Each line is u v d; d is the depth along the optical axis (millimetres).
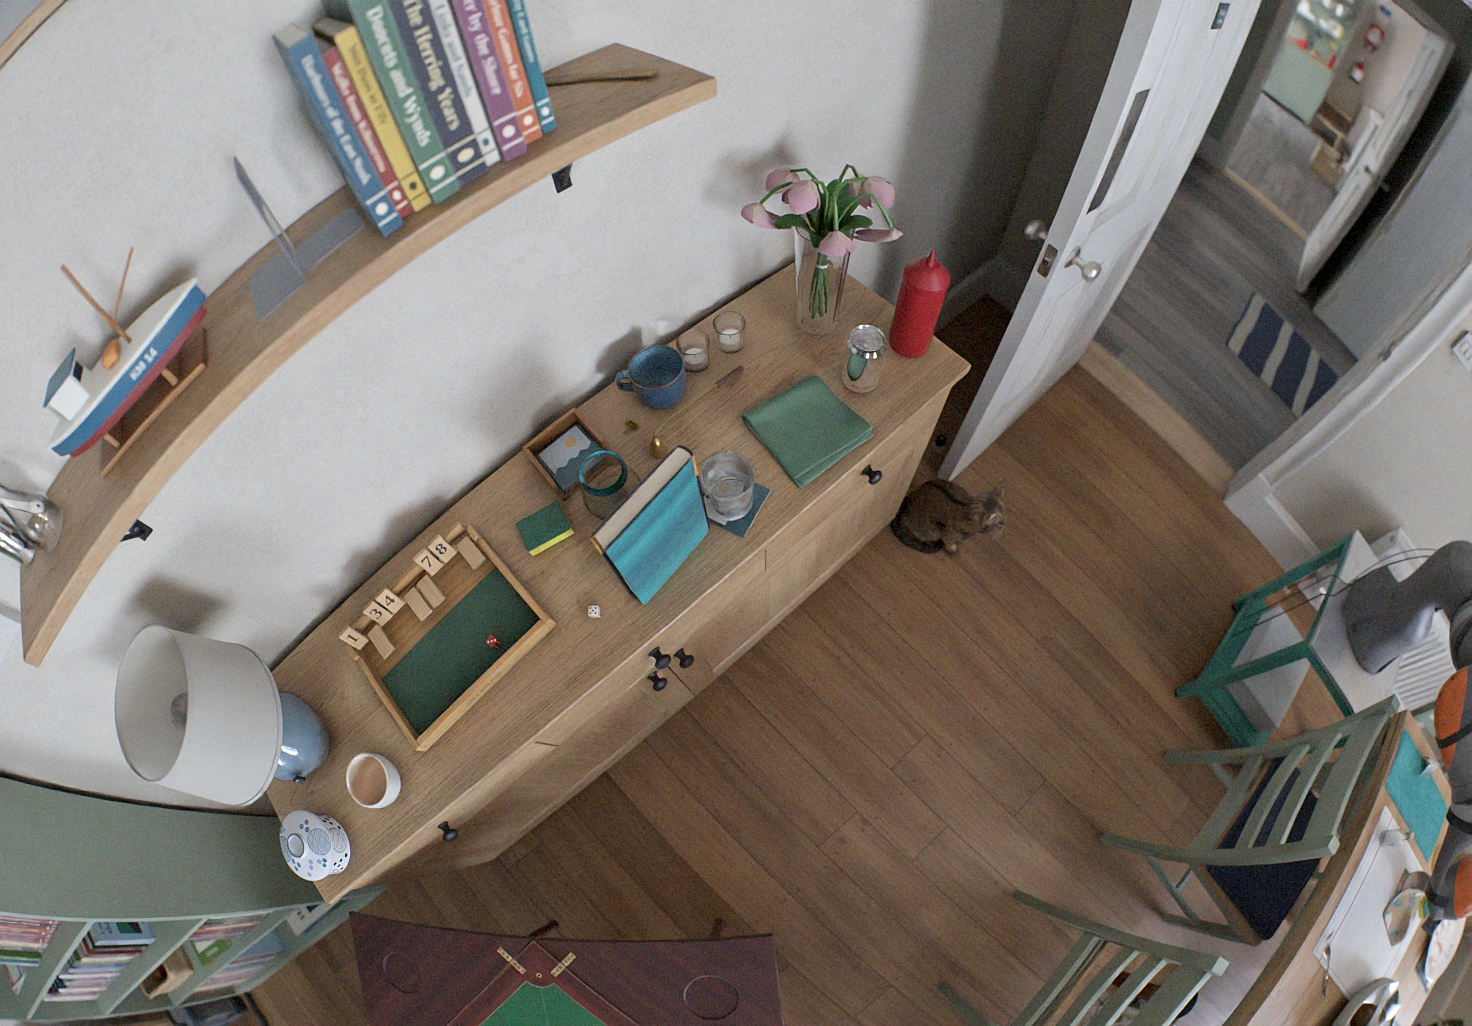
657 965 759
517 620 904
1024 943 1310
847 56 860
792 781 1552
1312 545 1566
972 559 1799
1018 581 1764
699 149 840
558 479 988
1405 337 893
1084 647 1669
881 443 1029
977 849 1445
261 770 584
